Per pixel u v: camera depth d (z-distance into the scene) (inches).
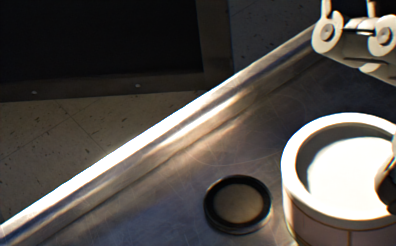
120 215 32.70
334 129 30.48
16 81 79.50
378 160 29.40
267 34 88.45
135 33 80.88
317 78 34.96
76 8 84.33
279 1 90.92
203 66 75.56
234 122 34.37
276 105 34.51
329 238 28.97
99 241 32.17
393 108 33.43
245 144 33.64
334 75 34.90
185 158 33.74
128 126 84.46
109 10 83.34
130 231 32.20
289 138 33.44
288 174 29.56
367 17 20.19
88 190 32.33
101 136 84.31
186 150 33.96
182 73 76.61
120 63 78.94
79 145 84.12
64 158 83.49
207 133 34.28
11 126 87.10
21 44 82.69
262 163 32.97
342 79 34.71
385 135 29.96
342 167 29.49
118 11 83.04
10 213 80.74
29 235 31.83
